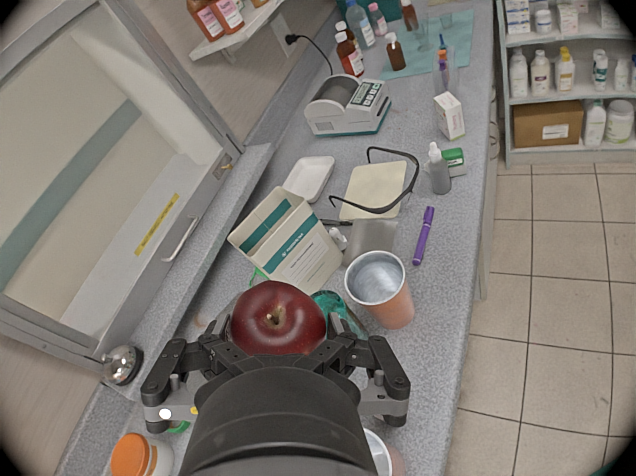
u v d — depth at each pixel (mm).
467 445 1083
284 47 1079
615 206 1318
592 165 1479
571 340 1124
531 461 967
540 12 1070
